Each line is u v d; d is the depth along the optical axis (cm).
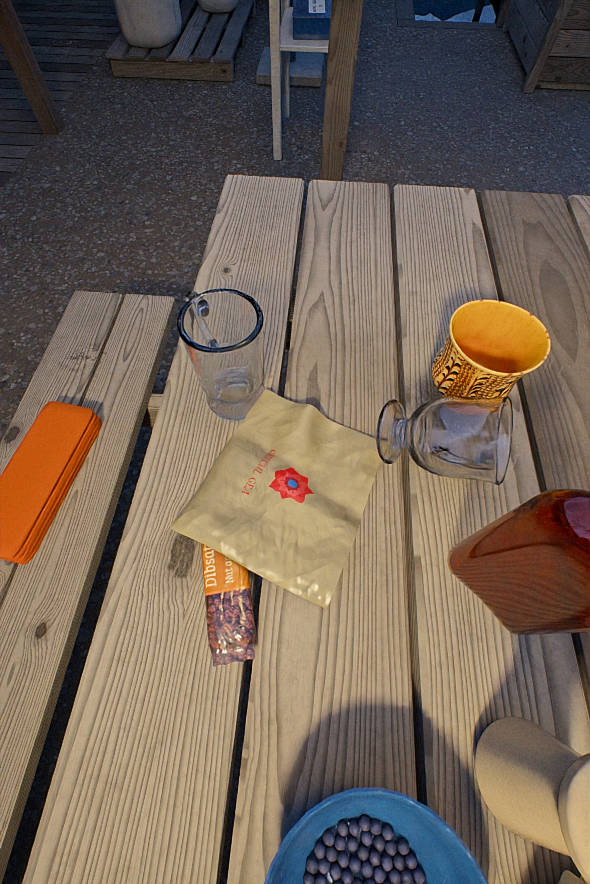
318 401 47.3
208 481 40.2
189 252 171.5
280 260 59.0
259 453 43.0
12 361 143.5
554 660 34.7
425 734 32.5
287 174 199.3
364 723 32.5
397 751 31.7
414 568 38.8
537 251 60.0
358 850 28.1
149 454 44.0
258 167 202.2
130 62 241.7
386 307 54.5
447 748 31.8
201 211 185.0
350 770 31.1
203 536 36.9
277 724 32.5
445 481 42.5
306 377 48.9
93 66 256.7
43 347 146.6
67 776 30.9
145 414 88.5
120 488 75.8
